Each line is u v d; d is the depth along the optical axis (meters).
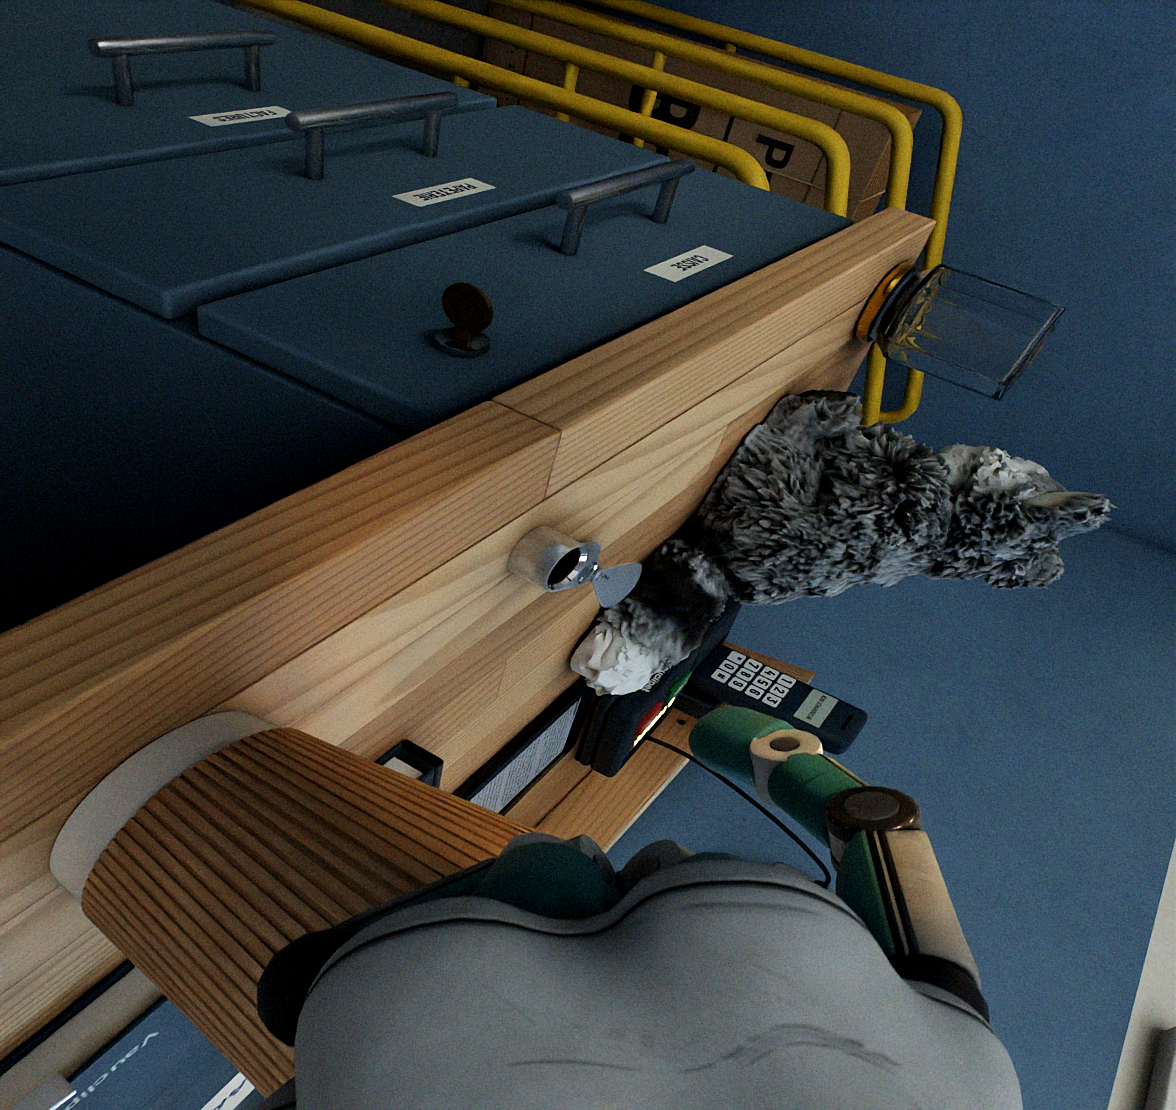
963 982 0.150
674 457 0.502
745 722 0.238
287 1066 0.220
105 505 0.576
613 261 0.546
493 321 0.462
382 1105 0.107
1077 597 1.305
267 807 0.249
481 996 0.114
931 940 0.157
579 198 0.508
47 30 0.693
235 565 0.275
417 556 0.329
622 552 0.533
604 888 0.162
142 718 0.255
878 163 1.151
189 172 0.537
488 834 0.255
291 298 0.443
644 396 0.411
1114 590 1.334
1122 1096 0.771
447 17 1.053
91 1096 0.329
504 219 0.567
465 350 0.426
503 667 0.487
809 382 0.648
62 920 0.287
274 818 0.246
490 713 0.519
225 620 0.260
